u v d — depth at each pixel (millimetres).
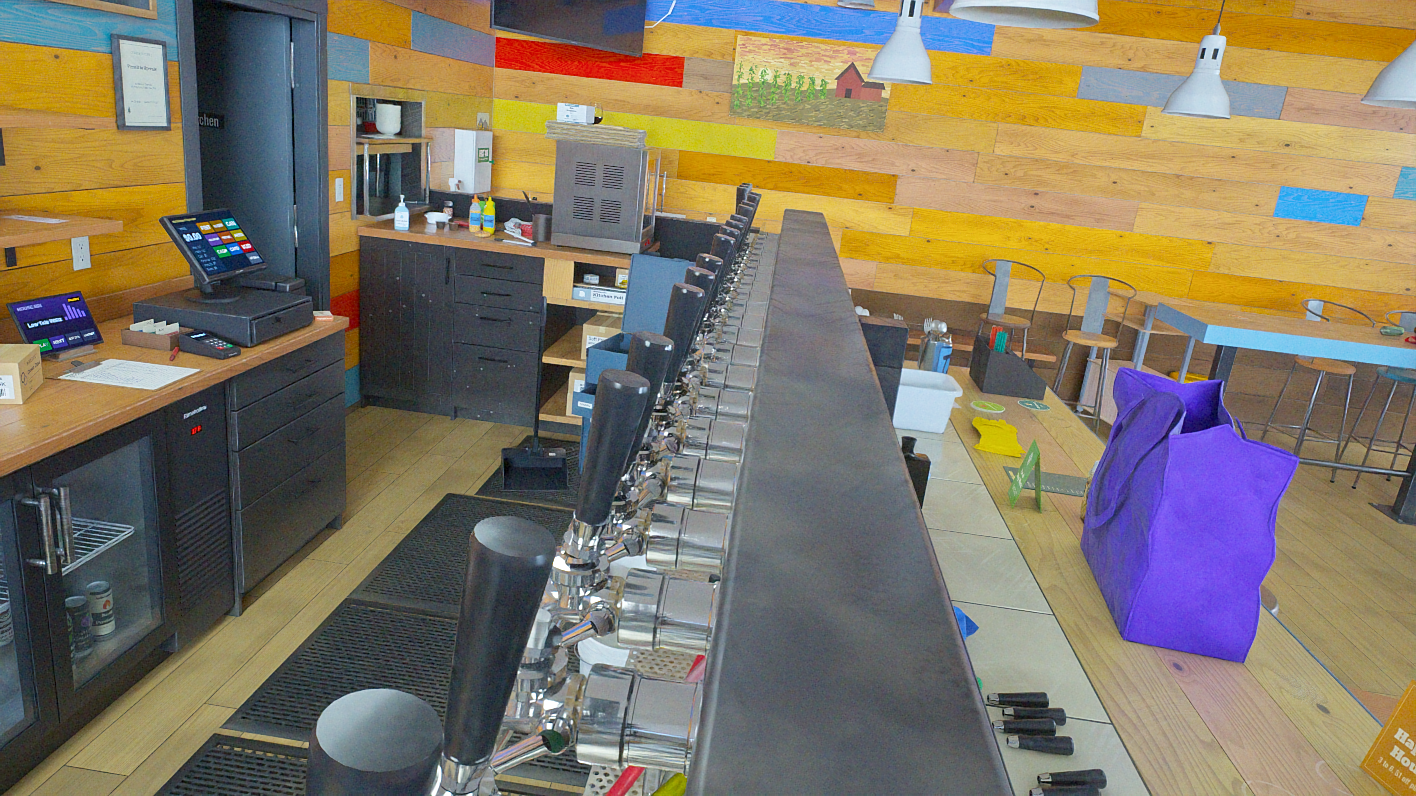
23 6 2677
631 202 4870
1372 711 1916
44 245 2866
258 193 4494
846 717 297
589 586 429
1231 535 1449
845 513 458
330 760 159
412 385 5192
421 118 5593
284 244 4535
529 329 5021
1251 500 1442
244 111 4396
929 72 3788
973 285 6866
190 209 3532
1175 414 1505
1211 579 1466
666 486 591
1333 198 6441
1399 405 6788
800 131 6686
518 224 5131
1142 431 1595
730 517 511
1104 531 1655
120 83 3064
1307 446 6655
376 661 2949
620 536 508
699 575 2135
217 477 2906
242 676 2820
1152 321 6019
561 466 4684
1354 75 6215
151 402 2478
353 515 3954
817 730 289
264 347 3052
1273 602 2368
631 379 408
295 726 2618
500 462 4711
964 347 6633
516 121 6878
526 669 345
